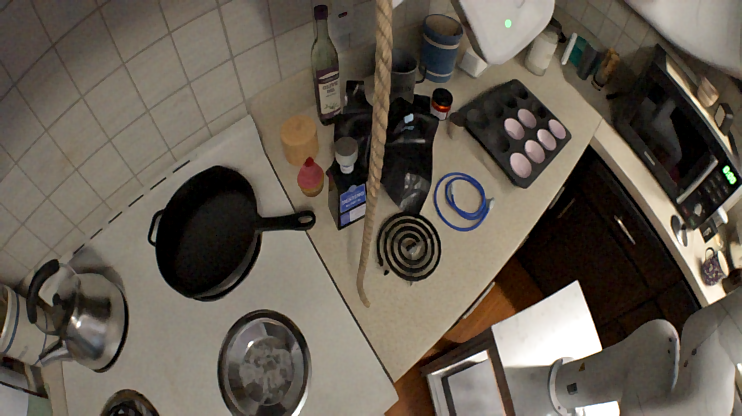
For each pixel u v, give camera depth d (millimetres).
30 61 238
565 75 943
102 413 370
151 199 543
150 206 549
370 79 844
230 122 657
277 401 459
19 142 278
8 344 273
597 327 1037
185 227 574
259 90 657
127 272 531
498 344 550
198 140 622
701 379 139
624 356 314
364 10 696
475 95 825
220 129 648
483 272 553
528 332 558
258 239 583
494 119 728
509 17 171
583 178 895
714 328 149
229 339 482
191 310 504
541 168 649
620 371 315
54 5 231
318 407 435
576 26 1060
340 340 492
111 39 348
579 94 887
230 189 624
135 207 523
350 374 463
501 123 722
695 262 526
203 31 474
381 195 641
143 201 532
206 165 603
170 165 602
